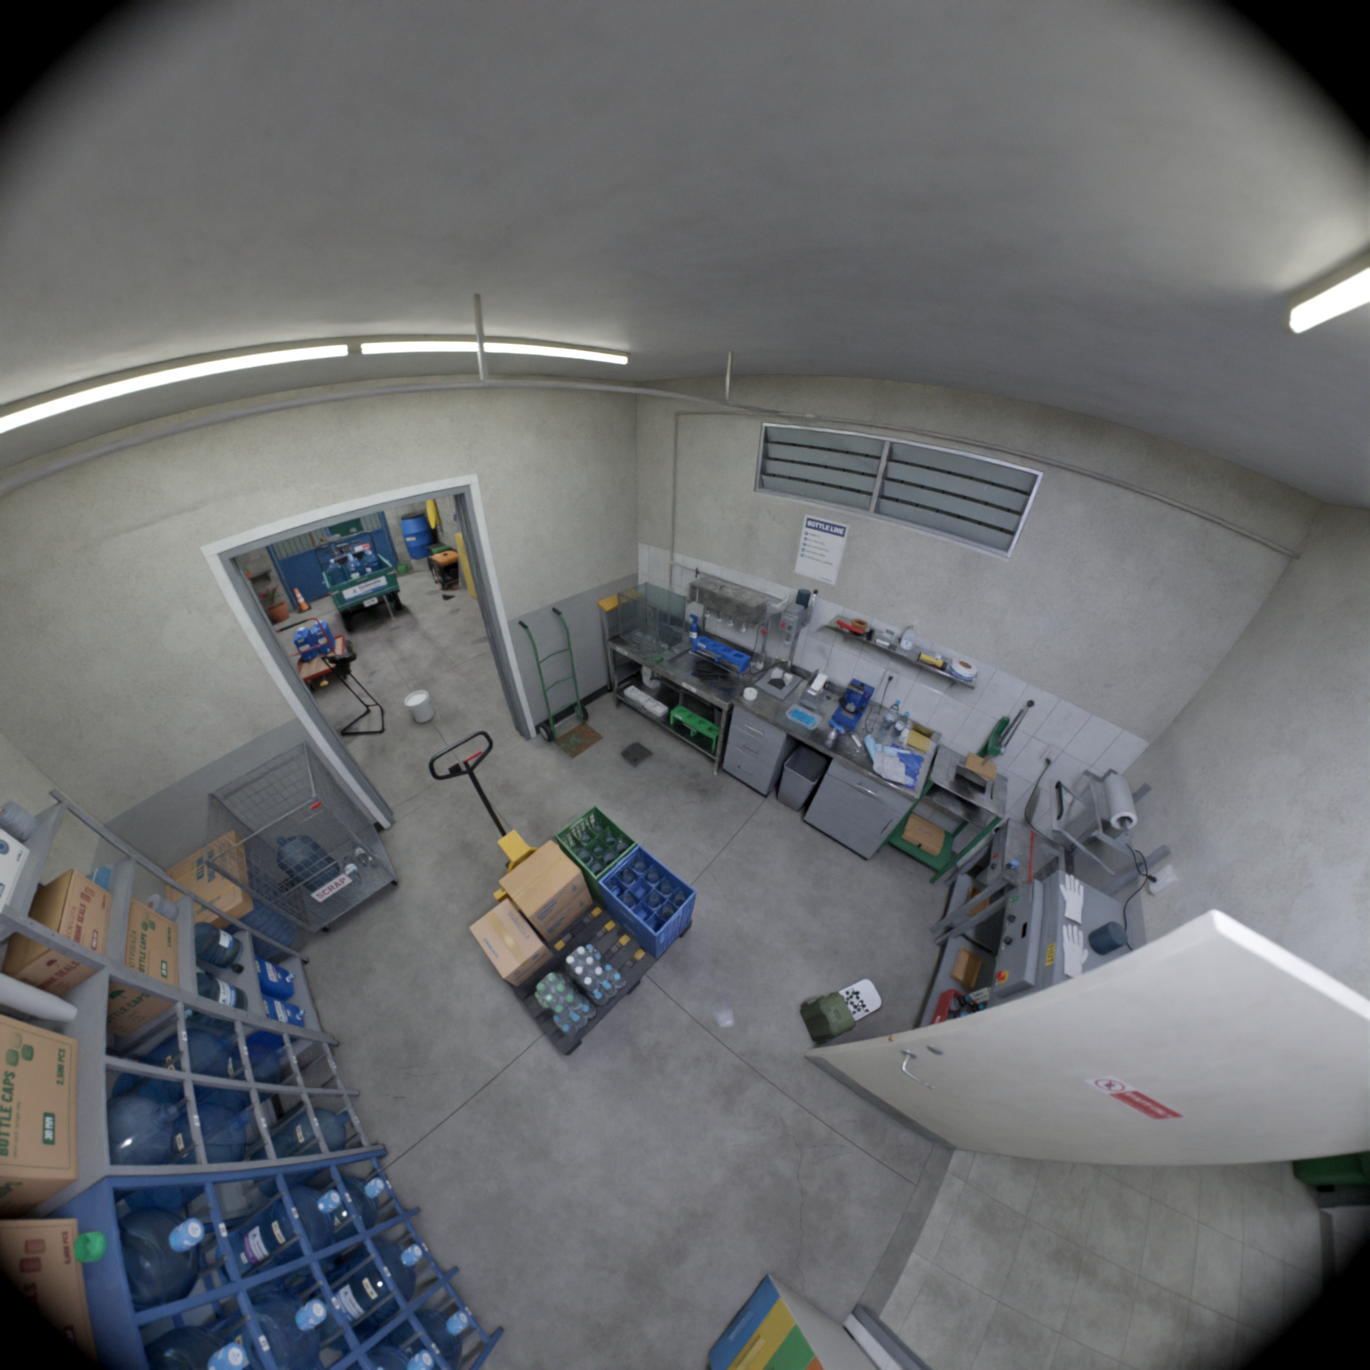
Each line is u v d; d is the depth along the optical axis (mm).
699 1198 1003
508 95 162
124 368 362
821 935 2024
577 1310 615
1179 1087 277
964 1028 641
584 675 3536
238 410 453
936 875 2188
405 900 2057
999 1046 581
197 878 1270
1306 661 515
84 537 677
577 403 2222
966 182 225
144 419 690
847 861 2427
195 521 1019
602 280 677
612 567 3200
